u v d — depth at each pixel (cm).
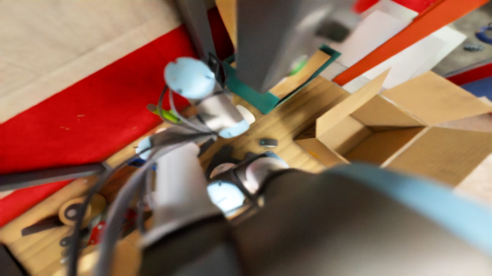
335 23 8.6
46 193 44.9
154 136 18.6
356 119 53.1
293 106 55.3
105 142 41.9
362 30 72.1
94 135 36.6
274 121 53.7
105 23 19.5
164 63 31.4
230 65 36.9
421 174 29.7
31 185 32.4
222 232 7.5
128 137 47.5
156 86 35.8
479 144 29.2
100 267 6.5
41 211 46.1
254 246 5.5
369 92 35.5
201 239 7.0
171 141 15.8
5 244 43.8
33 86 20.4
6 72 17.5
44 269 42.2
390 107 40.4
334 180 6.8
